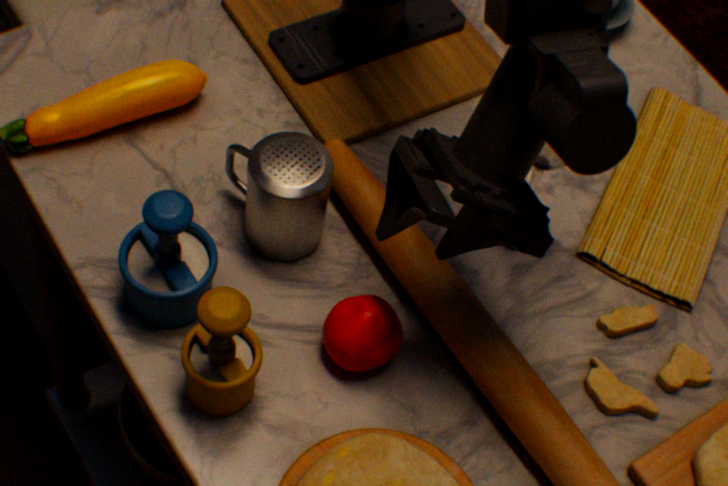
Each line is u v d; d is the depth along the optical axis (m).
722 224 1.168
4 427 1.929
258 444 0.975
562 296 1.095
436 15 1.254
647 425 1.028
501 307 1.080
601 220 1.138
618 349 1.070
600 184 1.177
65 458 1.913
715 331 1.094
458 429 1.005
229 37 1.229
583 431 1.018
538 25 0.842
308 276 1.074
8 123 1.105
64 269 1.071
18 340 2.026
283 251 1.065
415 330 1.056
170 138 1.144
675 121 1.225
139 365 1.003
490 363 0.997
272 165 1.015
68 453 1.813
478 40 1.254
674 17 2.684
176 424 0.976
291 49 1.200
